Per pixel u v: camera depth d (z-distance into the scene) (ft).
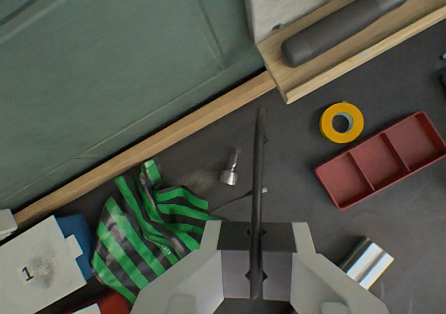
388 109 1.625
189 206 1.761
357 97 1.651
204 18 0.831
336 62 0.996
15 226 1.636
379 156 1.618
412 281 1.590
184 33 0.853
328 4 1.004
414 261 1.590
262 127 0.333
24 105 0.794
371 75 1.642
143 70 0.939
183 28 0.825
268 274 0.277
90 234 1.845
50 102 0.844
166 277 0.239
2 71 0.633
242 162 1.744
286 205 1.700
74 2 0.556
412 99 1.607
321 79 0.961
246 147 1.742
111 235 1.778
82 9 0.582
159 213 1.718
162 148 1.759
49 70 0.708
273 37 1.030
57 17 0.570
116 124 1.272
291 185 1.698
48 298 1.619
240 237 0.289
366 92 1.644
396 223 1.607
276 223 0.308
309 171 1.684
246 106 1.747
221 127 1.768
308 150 1.687
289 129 1.706
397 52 1.623
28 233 1.646
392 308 1.602
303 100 1.697
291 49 0.932
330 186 1.655
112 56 0.782
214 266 0.267
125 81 0.948
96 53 0.736
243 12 0.908
